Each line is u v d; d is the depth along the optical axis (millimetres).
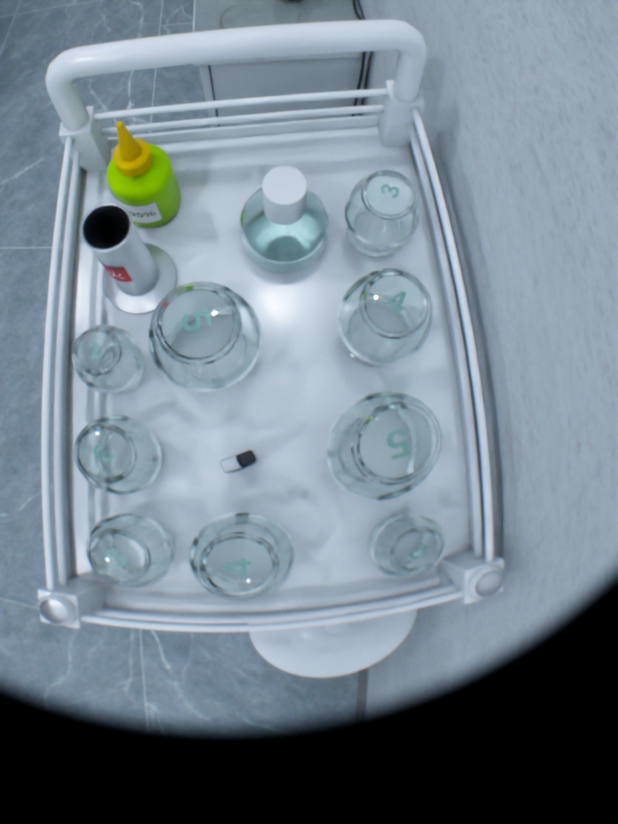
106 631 785
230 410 410
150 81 1614
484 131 414
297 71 870
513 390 344
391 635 383
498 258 392
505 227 379
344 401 404
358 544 333
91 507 367
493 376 387
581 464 222
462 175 475
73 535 352
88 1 1869
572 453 237
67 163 480
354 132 546
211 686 688
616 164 222
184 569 333
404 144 530
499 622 250
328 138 545
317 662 373
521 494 293
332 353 428
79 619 259
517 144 351
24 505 972
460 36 445
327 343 433
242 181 527
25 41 1789
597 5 221
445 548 317
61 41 1763
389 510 346
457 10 443
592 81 240
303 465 378
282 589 316
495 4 359
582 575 173
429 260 463
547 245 307
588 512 197
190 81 1598
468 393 357
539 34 297
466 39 432
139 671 716
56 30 1799
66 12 1849
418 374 408
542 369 300
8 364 1172
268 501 363
